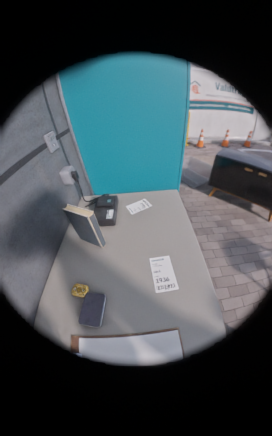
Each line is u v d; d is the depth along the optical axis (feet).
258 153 11.162
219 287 3.941
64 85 1.976
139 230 2.125
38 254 1.567
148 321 1.258
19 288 1.198
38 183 1.661
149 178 3.261
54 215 1.972
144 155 2.884
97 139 2.649
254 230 5.304
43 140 1.757
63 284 1.592
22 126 1.351
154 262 1.723
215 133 14.896
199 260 1.681
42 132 1.727
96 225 1.671
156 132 2.572
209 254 4.810
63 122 2.282
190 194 7.452
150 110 2.311
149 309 1.340
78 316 1.323
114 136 2.618
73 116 2.342
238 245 4.913
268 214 5.836
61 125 2.218
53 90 1.887
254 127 13.951
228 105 12.714
